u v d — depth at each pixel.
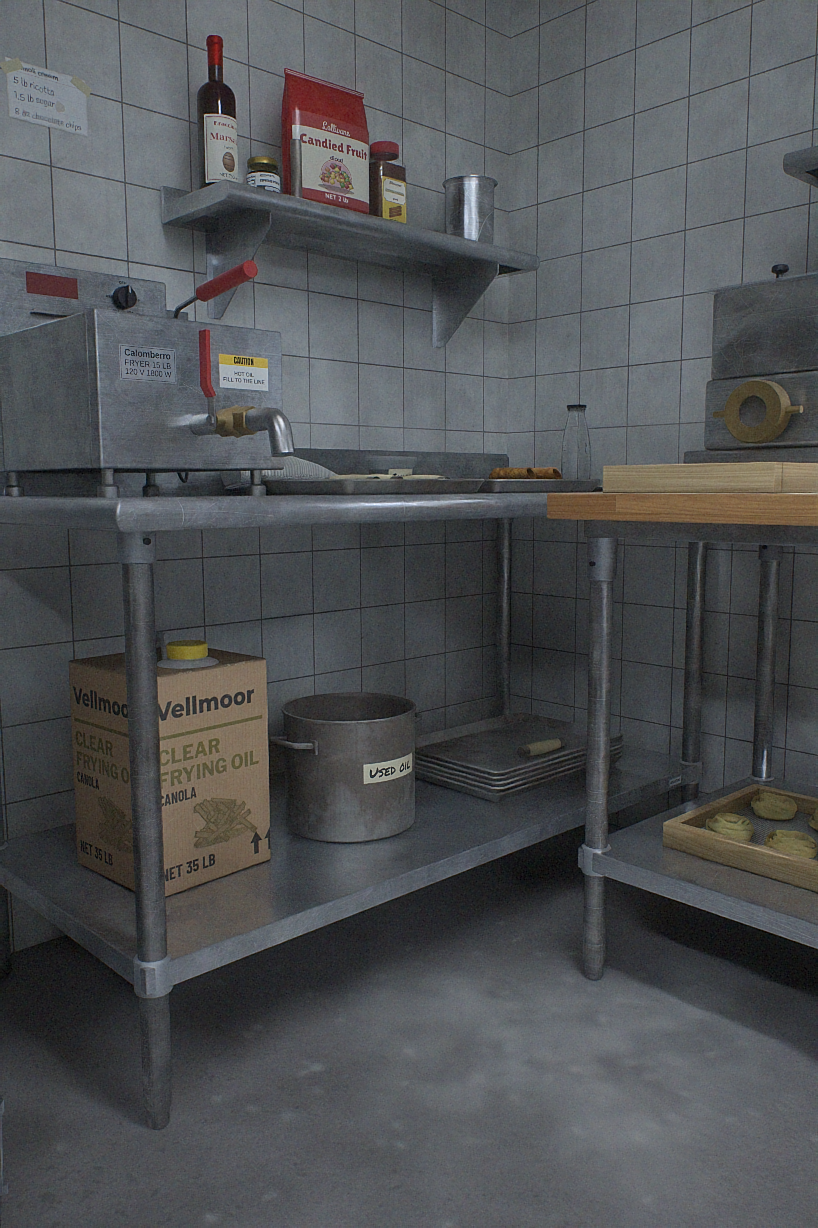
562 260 2.583
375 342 2.413
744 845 1.666
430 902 2.142
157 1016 1.361
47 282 1.667
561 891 2.196
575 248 2.550
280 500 1.390
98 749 1.628
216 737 1.618
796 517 1.385
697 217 2.294
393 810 1.831
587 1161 1.319
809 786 2.134
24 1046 1.597
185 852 1.591
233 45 2.075
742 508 1.443
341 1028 1.646
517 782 2.051
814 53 2.067
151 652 1.305
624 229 2.439
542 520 2.709
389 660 2.538
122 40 1.908
